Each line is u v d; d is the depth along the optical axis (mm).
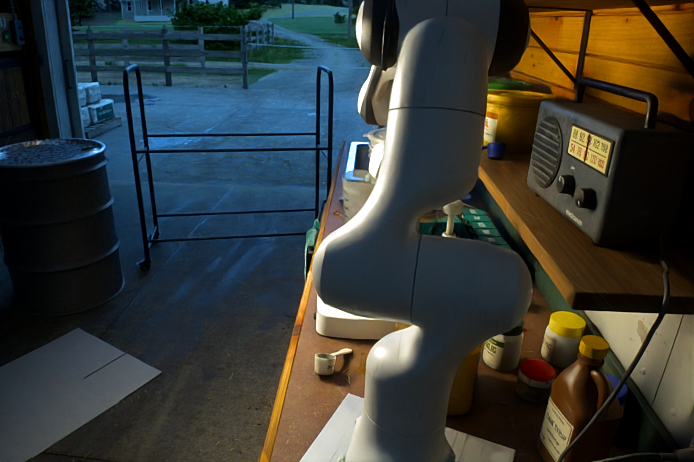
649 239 676
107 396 2219
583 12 1151
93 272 2852
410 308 572
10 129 4421
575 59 1196
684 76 760
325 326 1092
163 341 2626
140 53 12497
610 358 928
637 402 819
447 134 544
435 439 655
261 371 2417
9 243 2681
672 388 749
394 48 626
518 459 801
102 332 2687
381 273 570
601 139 665
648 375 818
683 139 625
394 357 629
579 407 709
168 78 12711
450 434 835
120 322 2781
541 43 1144
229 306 2962
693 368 703
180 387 2300
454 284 553
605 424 704
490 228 1567
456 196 572
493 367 1008
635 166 637
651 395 805
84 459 1892
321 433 831
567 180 743
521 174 1045
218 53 12372
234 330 2733
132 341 2620
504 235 1672
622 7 930
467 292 550
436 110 542
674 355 750
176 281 3233
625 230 671
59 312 2815
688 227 740
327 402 914
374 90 966
